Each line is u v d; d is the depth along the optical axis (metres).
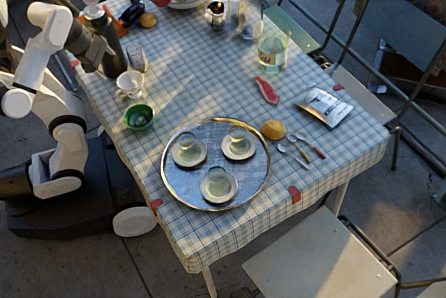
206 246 1.226
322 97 1.433
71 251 2.057
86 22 1.427
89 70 1.335
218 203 1.293
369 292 1.401
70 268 2.011
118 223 1.921
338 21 2.756
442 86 2.197
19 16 3.080
